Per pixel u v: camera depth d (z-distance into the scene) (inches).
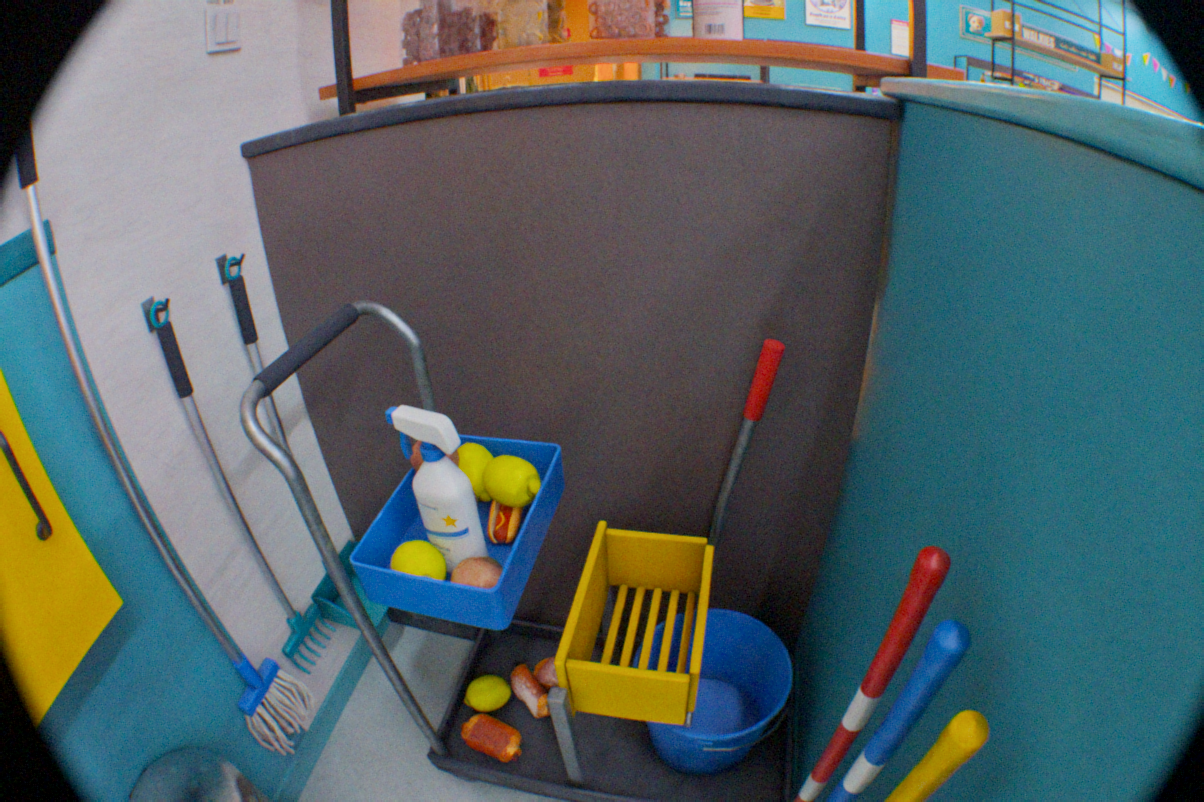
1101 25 109.50
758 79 223.06
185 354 29.61
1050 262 12.02
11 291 15.68
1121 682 7.28
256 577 37.10
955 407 19.33
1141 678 6.67
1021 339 14.01
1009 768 10.62
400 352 38.20
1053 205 11.51
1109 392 9.40
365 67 42.95
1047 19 166.44
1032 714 10.43
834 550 39.53
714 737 31.47
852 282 30.00
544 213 31.34
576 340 35.28
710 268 31.32
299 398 42.14
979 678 14.01
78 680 19.30
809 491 37.93
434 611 27.85
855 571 32.52
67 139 16.98
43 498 14.45
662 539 36.98
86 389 20.35
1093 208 9.56
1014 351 14.48
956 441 19.02
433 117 29.01
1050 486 11.90
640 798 34.66
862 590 30.23
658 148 28.28
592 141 28.68
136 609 25.05
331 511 47.16
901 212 26.48
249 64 29.39
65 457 20.35
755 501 39.20
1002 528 14.48
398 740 44.96
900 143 25.65
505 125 28.89
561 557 45.75
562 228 31.65
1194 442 6.33
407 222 32.97
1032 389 13.28
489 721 40.23
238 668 31.81
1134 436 8.35
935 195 21.14
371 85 34.49
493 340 36.35
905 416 25.75
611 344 34.99
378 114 28.95
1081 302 10.57
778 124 26.35
